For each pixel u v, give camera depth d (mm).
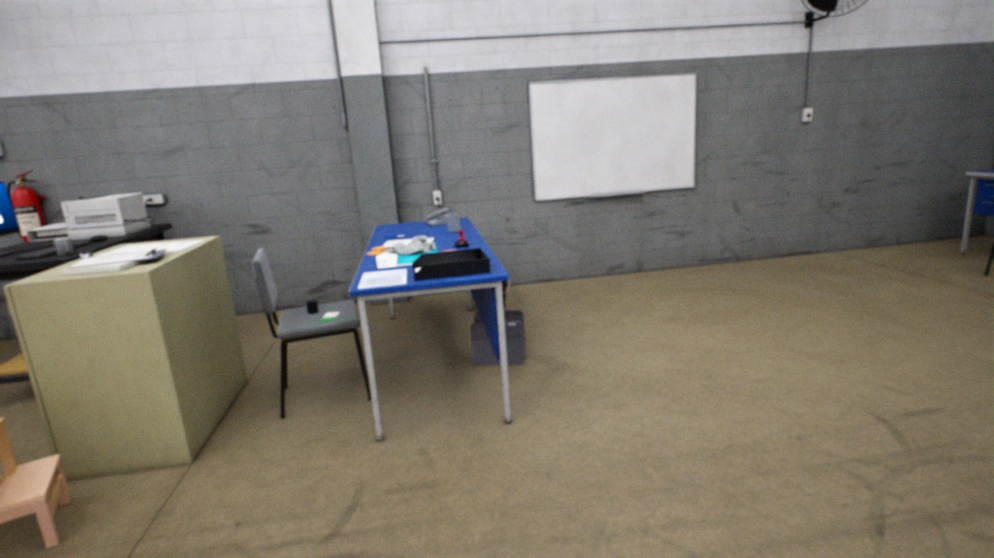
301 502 2194
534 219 4961
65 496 2288
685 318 3926
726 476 2169
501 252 4987
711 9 4763
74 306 2296
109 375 2381
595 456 2361
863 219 5449
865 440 2339
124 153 4353
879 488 2039
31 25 4068
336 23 4226
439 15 4458
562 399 2879
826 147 5215
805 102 5082
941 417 2470
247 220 4604
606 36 4687
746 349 3333
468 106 4653
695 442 2412
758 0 4804
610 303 4374
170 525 2113
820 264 5058
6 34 4058
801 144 5171
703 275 4971
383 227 4110
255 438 2706
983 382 2748
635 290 4668
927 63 5169
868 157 5302
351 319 2899
